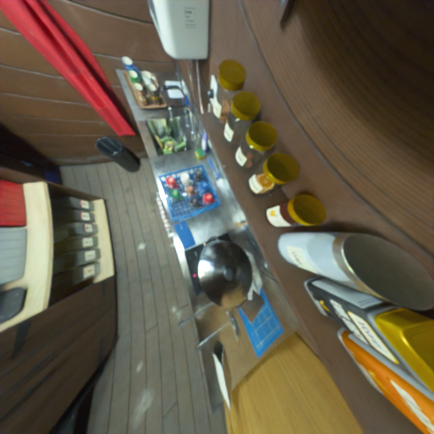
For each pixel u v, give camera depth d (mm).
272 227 349
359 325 239
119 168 1766
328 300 269
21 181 1060
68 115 1245
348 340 281
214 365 594
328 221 313
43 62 1016
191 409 1200
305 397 544
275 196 386
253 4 362
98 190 1630
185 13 516
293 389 563
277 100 337
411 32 197
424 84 194
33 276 915
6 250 895
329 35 248
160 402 1187
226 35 468
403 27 201
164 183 824
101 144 1443
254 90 398
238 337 566
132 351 1231
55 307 907
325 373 576
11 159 1402
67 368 925
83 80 1032
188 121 987
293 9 288
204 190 795
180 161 911
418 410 234
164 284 1390
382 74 212
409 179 213
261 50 357
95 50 1002
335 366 277
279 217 290
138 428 1154
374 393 277
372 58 217
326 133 266
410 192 217
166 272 1428
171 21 517
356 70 228
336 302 257
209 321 630
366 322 227
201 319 627
